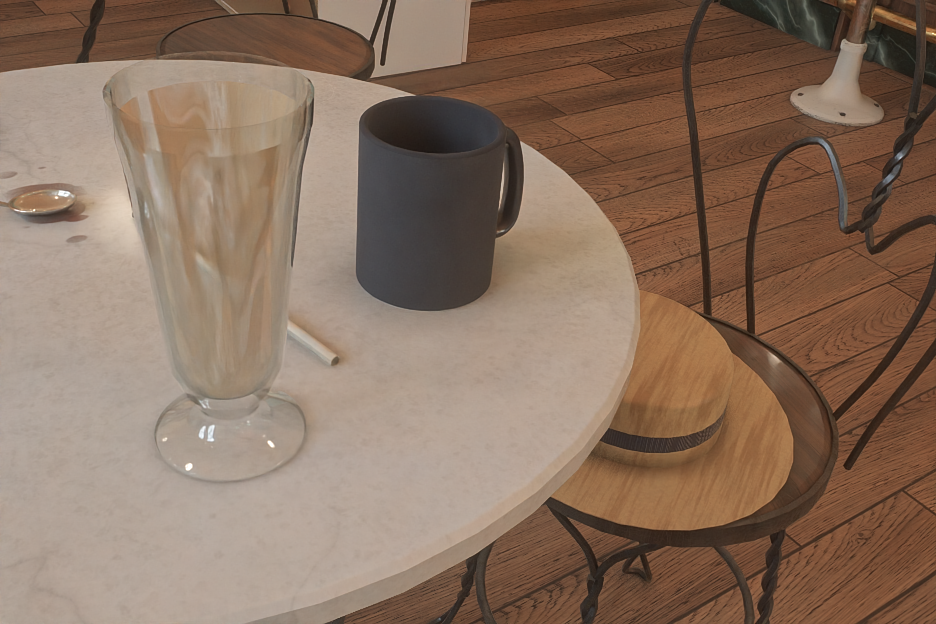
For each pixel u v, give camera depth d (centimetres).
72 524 45.5
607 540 150.2
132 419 51.4
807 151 267.4
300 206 70.2
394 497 48.5
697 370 94.2
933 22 309.9
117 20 305.8
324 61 168.6
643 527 87.9
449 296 60.9
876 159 266.8
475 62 300.1
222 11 318.9
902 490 163.9
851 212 241.2
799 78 310.4
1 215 66.3
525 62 303.2
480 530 47.7
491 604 139.0
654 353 95.6
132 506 46.7
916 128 95.0
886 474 166.7
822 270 218.3
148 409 52.2
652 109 281.9
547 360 58.2
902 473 167.2
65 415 51.3
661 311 101.7
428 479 49.6
